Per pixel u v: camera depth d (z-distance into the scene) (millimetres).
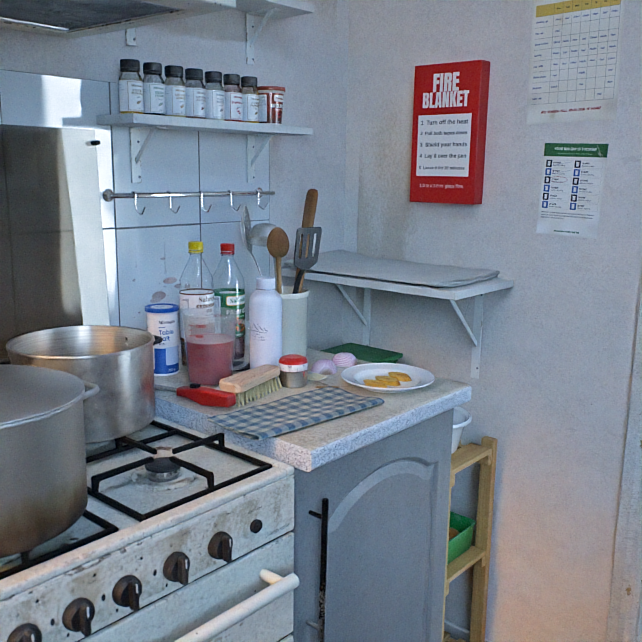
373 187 2065
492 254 1854
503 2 1741
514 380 1865
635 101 1582
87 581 925
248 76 1683
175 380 1588
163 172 1644
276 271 1713
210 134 1729
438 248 1955
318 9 1943
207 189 1746
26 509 860
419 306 2021
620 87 1597
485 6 1772
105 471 1104
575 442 1782
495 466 1875
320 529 1323
